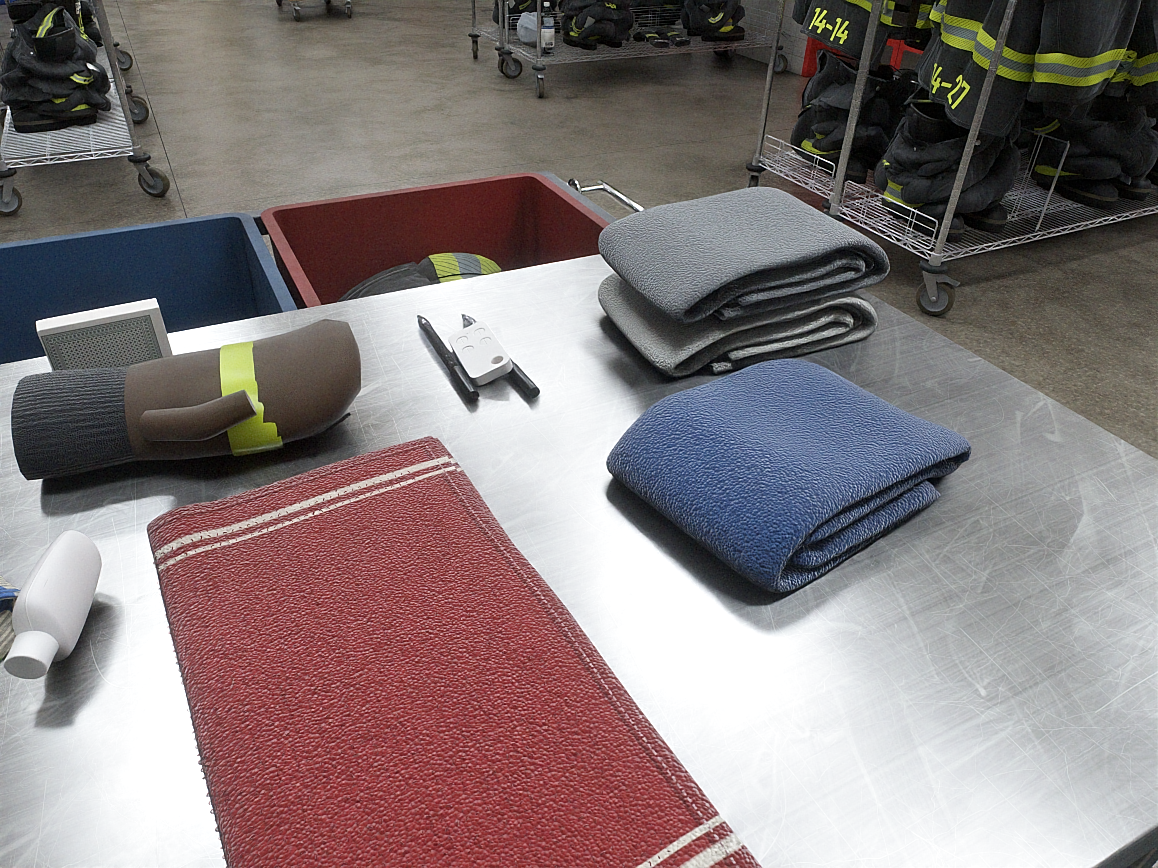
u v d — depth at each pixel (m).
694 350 0.715
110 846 0.385
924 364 0.766
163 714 0.443
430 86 5.211
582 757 0.418
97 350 0.685
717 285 0.682
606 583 0.529
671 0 5.816
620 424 0.674
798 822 0.403
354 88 5.122
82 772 0.415
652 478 0.569
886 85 3.140
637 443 0.588
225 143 4.159
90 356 0.685
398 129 4.433
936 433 0.597
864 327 0.801
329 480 0.589
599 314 0.830
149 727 0.436
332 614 0.491
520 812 0.394
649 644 0.490
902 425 0.596
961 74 2.563
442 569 0.523
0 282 1.184
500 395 0.705
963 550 0.563
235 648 0.468
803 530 0.509
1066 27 2.272
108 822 0.394
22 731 0.433
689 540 0.564
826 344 0.780
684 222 0.756
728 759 0.430
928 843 0.396
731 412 0.595
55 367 0.676
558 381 0.726
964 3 2.505
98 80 3.565
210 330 0.784
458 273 1.360
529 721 0.435
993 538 0.573
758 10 5.950
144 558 0.537
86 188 3.595
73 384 0.588
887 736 0.443
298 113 4.636
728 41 5.573
